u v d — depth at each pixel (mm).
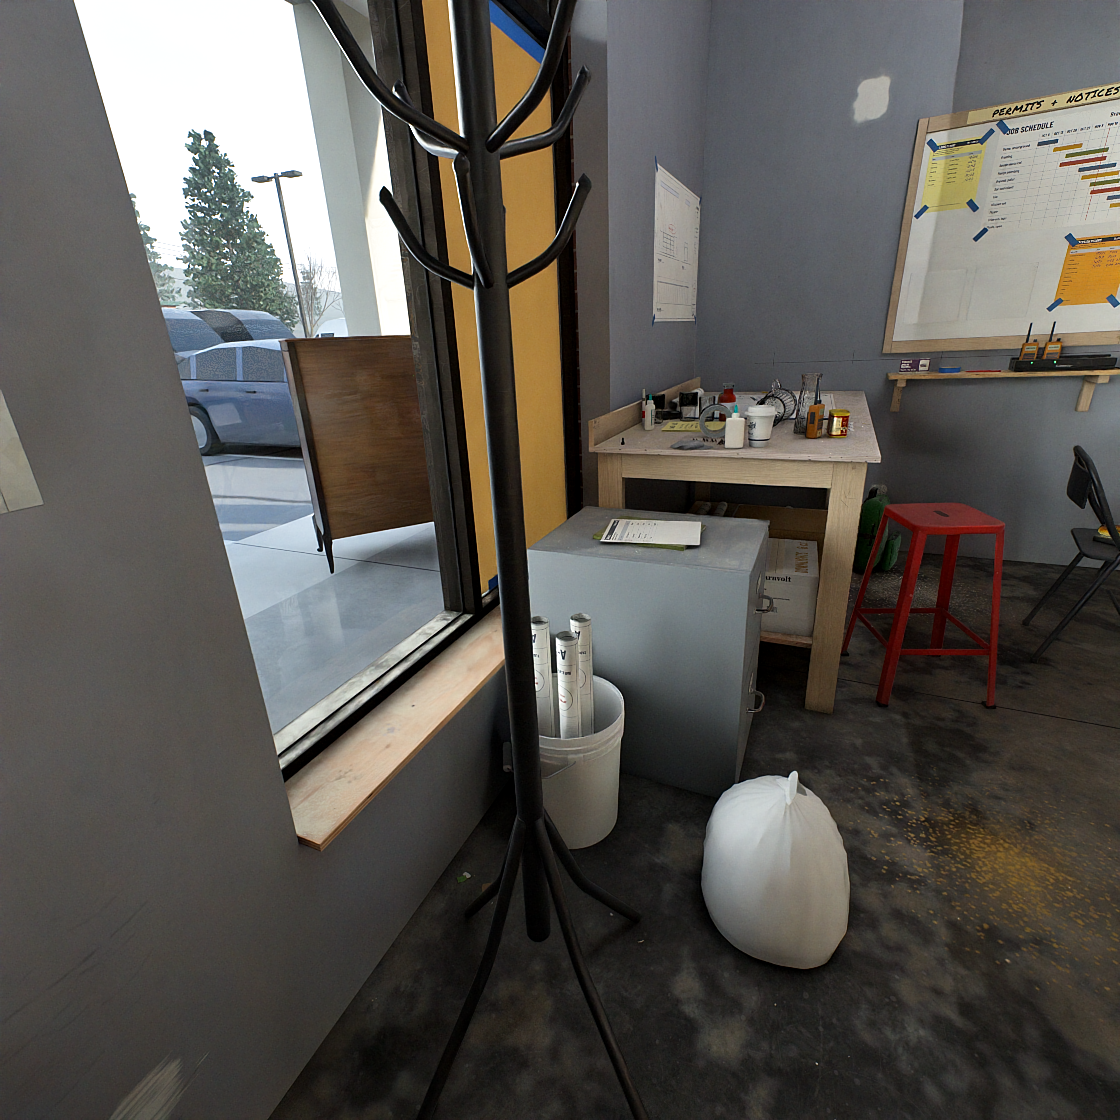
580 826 1558
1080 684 2201
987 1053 1135
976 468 3220
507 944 1354
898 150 2919
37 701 687
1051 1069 1112
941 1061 1124
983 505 3264
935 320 3064
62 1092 767
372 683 1471
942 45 2747
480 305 744
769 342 3413
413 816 1390
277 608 3114
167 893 857
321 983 1170
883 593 2973
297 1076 1141
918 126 2844
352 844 1204
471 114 672
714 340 3526
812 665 2051
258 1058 1048
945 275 2990
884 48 2825
